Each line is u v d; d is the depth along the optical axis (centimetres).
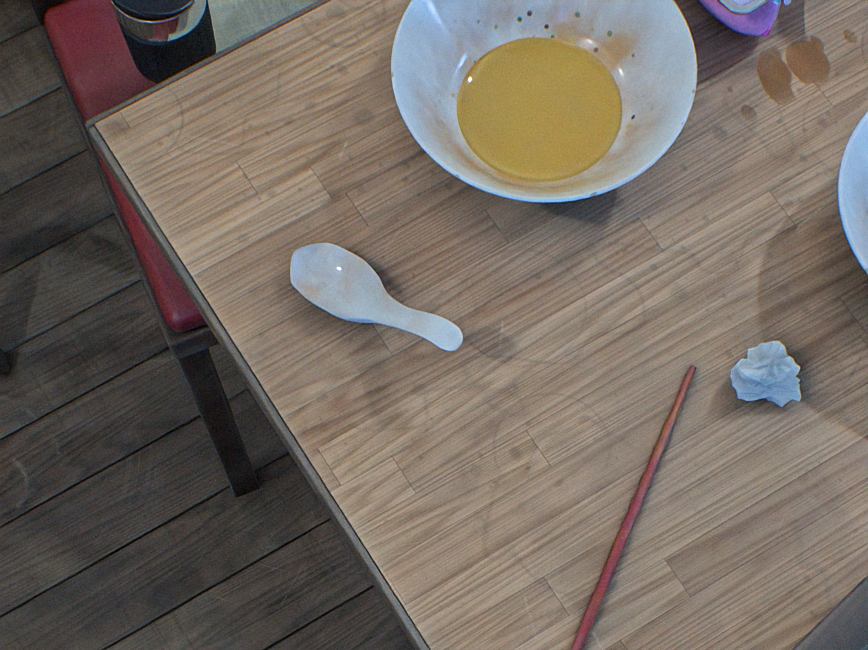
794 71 103.9
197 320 127.7
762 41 104.5
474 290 99.4
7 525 168.6
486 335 98.6
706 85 103.6
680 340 98.6
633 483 96.0
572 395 97.5
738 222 100.9
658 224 100.8
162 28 115.9
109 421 171.9
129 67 132.9
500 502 95.6
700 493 95.8
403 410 97.2
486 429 96.9
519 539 94.9
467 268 99.8
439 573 94.3
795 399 96.5
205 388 140.3
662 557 94.7
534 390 97.6
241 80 103.4
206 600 166.5
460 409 97.2
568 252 100.2
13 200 179.1
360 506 95.4
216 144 102.1
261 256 99.9
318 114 102.8
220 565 167.5
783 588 94.2
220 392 142.4
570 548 94.8
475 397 97.4
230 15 134.2
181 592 166.7
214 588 166.8
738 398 97.6
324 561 167.7
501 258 100.0
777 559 94.7
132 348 174.3
